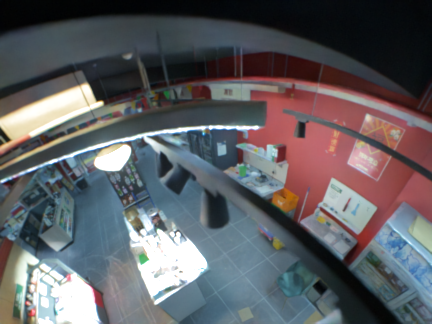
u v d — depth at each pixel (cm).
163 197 465.9
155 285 219.1
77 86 74.2
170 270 230.1
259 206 28.5
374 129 133.7
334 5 20.6
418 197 125.5
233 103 32.6
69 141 38.0
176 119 35.3
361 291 20.3
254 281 319.9
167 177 53.0
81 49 17.1
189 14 15.5
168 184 53.4
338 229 269.3
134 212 310.9
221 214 45.7
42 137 192.2
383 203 180.2
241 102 33.6
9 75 13.7
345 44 31.0
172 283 220.3
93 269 342.2
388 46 35.7
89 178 624.5
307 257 24.4
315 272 24.7
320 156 217.9
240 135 321.6
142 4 11.8
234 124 35.9
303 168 258.1
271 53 149.2
